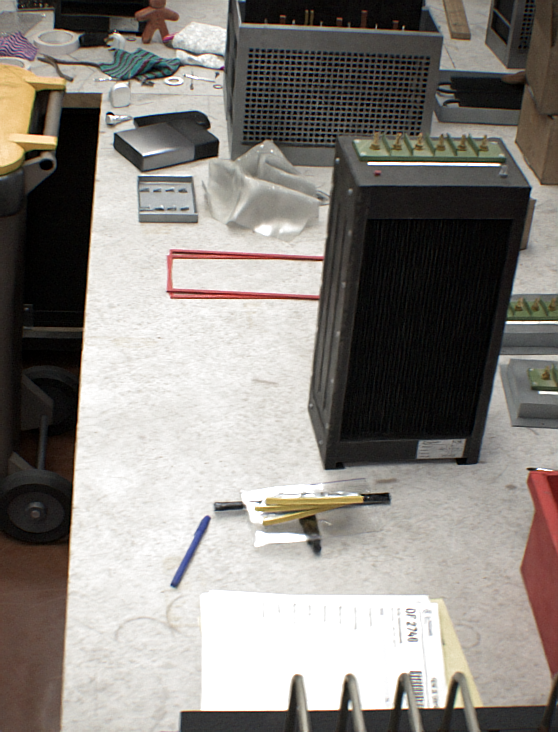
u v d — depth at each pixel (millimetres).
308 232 2627
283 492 1925
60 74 3142
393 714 1456
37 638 2883
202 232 2599
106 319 2336
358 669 1724
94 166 3338
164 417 2127
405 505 1998
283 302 2418
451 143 1866
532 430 2166
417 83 2759
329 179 2813
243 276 2480
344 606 1814
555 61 2726
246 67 2714
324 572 1872
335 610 1807
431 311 1919
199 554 1883
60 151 3308
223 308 2389
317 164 2852
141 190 2704
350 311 1891
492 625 1809
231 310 2386
